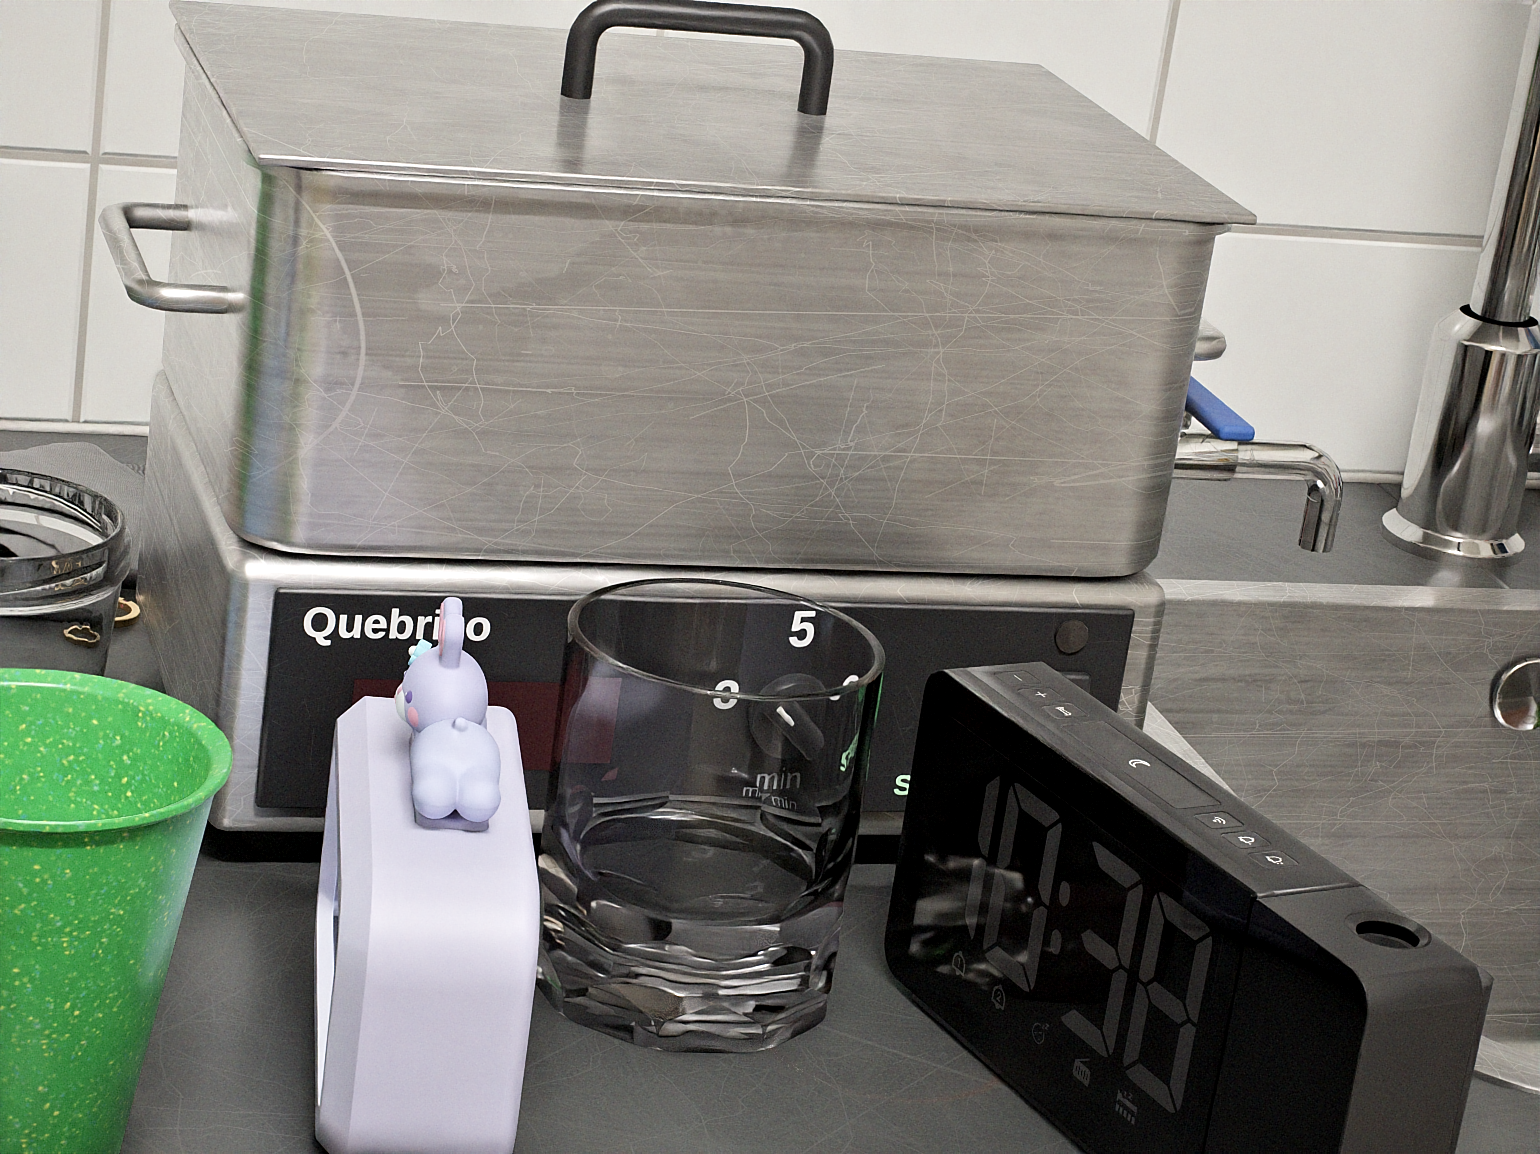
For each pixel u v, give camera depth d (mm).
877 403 999
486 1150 844
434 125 977
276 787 988
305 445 958
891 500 1011
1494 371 1375
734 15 1033
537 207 952
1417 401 1483
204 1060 900
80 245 1308
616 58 1086
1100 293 1005
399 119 978
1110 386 1017
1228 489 1448
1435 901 1383
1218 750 1336
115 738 844
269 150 928
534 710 1000
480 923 828
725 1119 907
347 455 962
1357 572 1373
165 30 1288
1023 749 927
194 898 983
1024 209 987
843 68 1116
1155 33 1392
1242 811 894
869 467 1005
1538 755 1376
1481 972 831
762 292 978
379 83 1014
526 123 993
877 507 1010
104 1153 828
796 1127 908
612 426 980
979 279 994
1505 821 1381
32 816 848
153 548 1101
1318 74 1417
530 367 967
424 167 936
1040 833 922
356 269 944
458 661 874
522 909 832
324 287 944
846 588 1018
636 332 972
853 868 1059
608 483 985
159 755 838
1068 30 1382
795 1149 897
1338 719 1346
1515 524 1409
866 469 1005
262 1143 866
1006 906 937
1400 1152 835
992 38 1375
